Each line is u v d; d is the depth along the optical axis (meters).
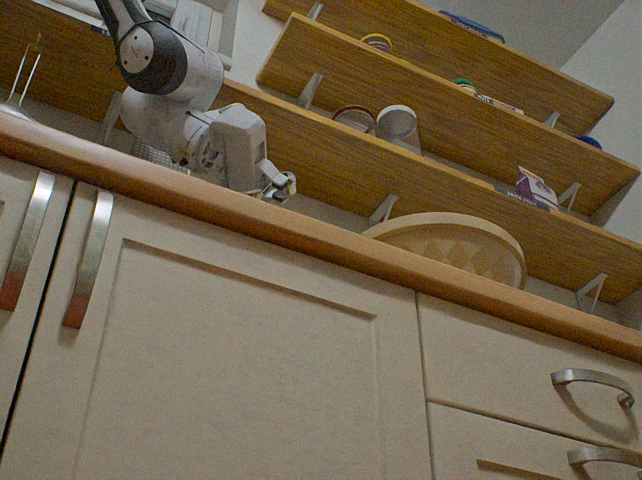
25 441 0.598
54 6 1.614
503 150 1.946
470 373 0.873
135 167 0.787
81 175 0.772
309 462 0.713
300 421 0.734
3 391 0.612
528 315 0.960
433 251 1.053
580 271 1.837
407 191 1.626
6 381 0.618
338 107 1.840
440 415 0.815
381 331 0.845
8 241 0.692
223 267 0.792
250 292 0.797
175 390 0.691
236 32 1.864
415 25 1.993
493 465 0.813
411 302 0.894
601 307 1.923
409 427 0.786
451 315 0.914
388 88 1.796
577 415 0.917
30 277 0.682
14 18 1.303
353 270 0.880
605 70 2.272
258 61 1.839
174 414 0.677
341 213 1.665
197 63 1.156
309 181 1.604
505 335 0.939
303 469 0.706
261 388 0.735
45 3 1.607
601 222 2.090
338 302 0.840
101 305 0.699
